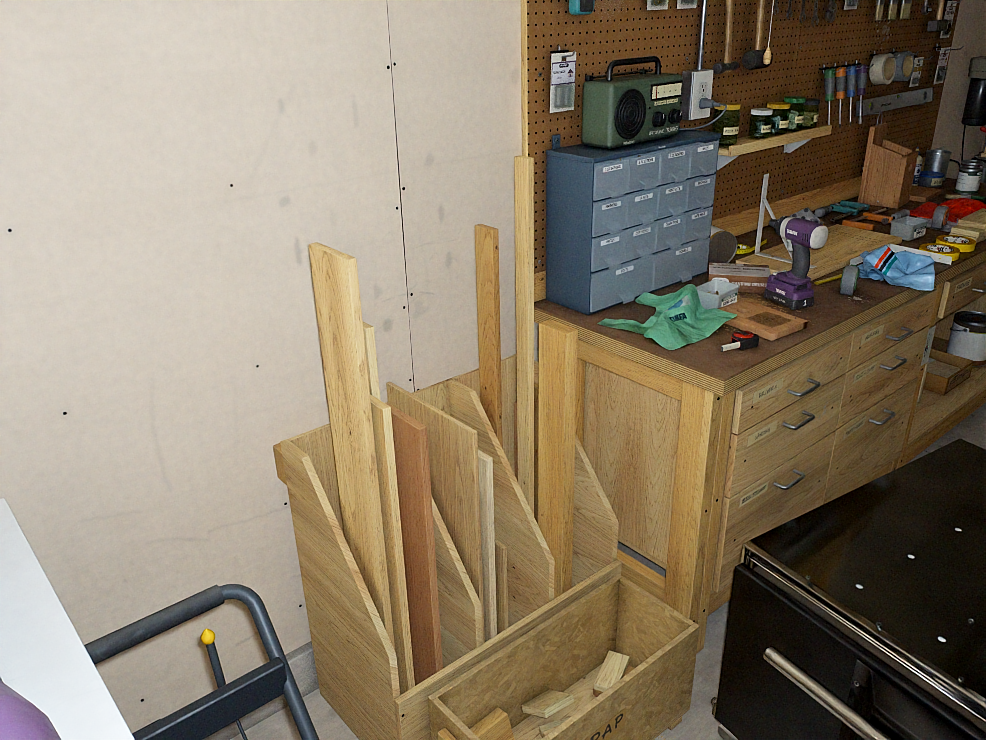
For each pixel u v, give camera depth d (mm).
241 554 1920
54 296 1472
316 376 1899
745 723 1720
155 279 1583
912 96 3277
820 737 1535
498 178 2068
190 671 1930
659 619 2035
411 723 1804
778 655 1469
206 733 1085
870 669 1388
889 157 3070
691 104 2362
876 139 3118
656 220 2227
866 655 1402
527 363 2015
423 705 1811
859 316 2156
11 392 1476
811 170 2993
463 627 1923
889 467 2841
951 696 1303
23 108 1347
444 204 1983
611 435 2323
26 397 1495
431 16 1795
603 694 1766
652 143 2155
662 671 1896
